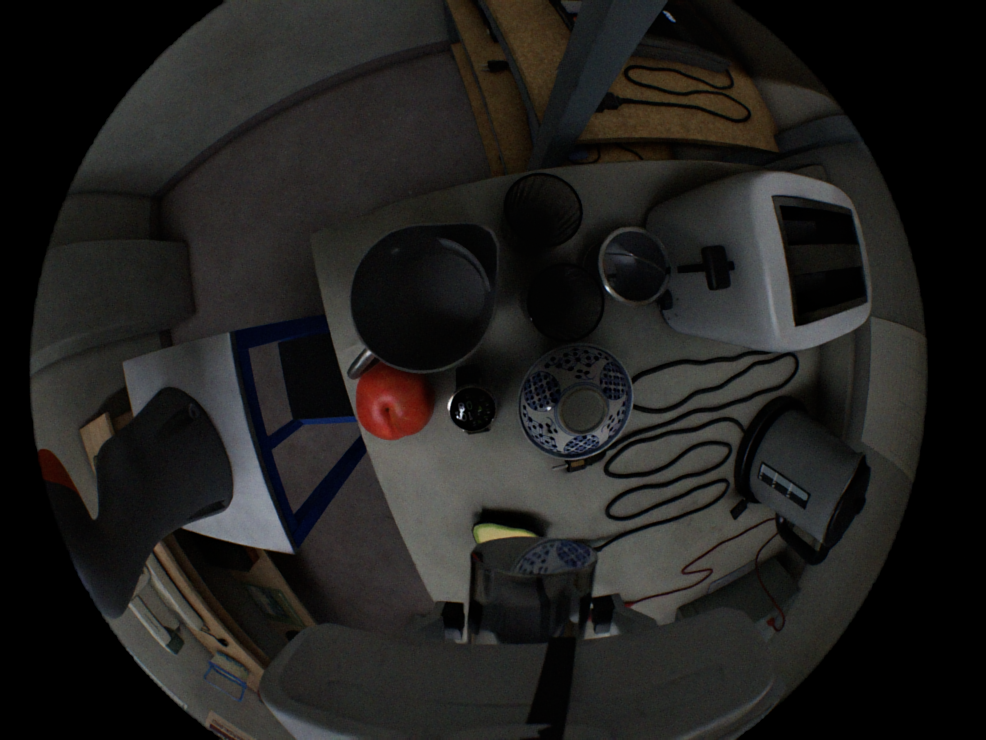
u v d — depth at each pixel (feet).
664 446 1.354
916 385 0.371
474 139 3.711
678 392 1.303
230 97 2.553
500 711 0.243
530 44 0.996
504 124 2.235
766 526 1.470
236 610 3.914
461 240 0.942
